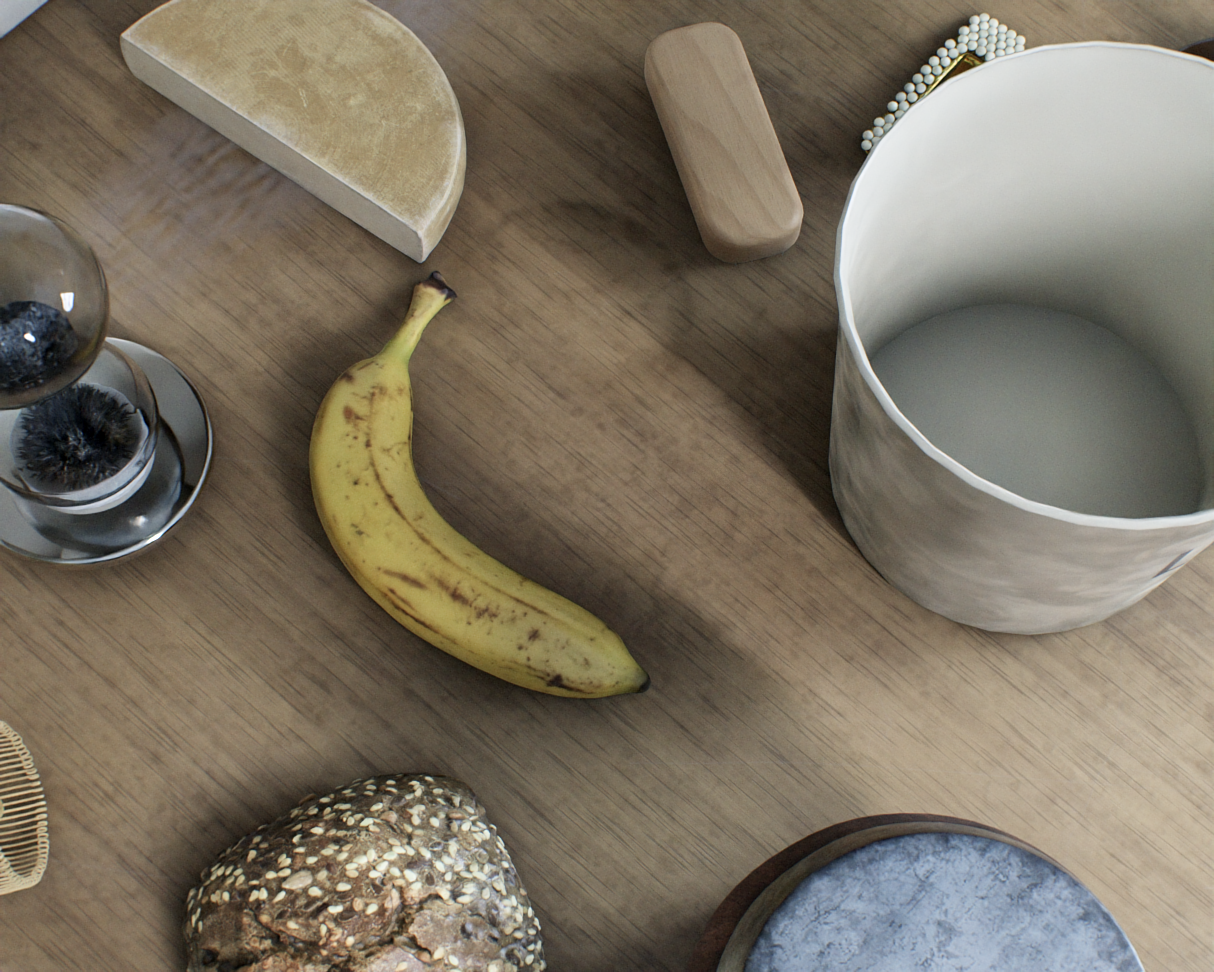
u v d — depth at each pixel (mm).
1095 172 777
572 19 909
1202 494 837
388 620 824
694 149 852
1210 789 807
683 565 832
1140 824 802
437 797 776
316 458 812
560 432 849
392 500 802
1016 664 821
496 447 847
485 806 801
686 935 787
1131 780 808
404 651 820
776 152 852
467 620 787
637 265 873
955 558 750
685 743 810
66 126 890
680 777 806
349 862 754
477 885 759
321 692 814
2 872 791
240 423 849
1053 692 818
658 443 848
